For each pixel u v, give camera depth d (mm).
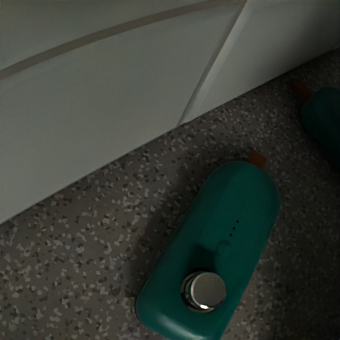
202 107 198
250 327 167
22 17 64
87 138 139
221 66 161
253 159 198
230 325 165
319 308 180
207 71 161
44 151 124
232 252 153
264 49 176
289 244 193
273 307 174
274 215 168
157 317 133
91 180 180
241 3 120
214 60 154
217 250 151
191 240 151
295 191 211
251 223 161
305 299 181
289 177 214
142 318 137
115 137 157
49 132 115
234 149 212
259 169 178
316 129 225
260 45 167
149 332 154
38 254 157
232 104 227
